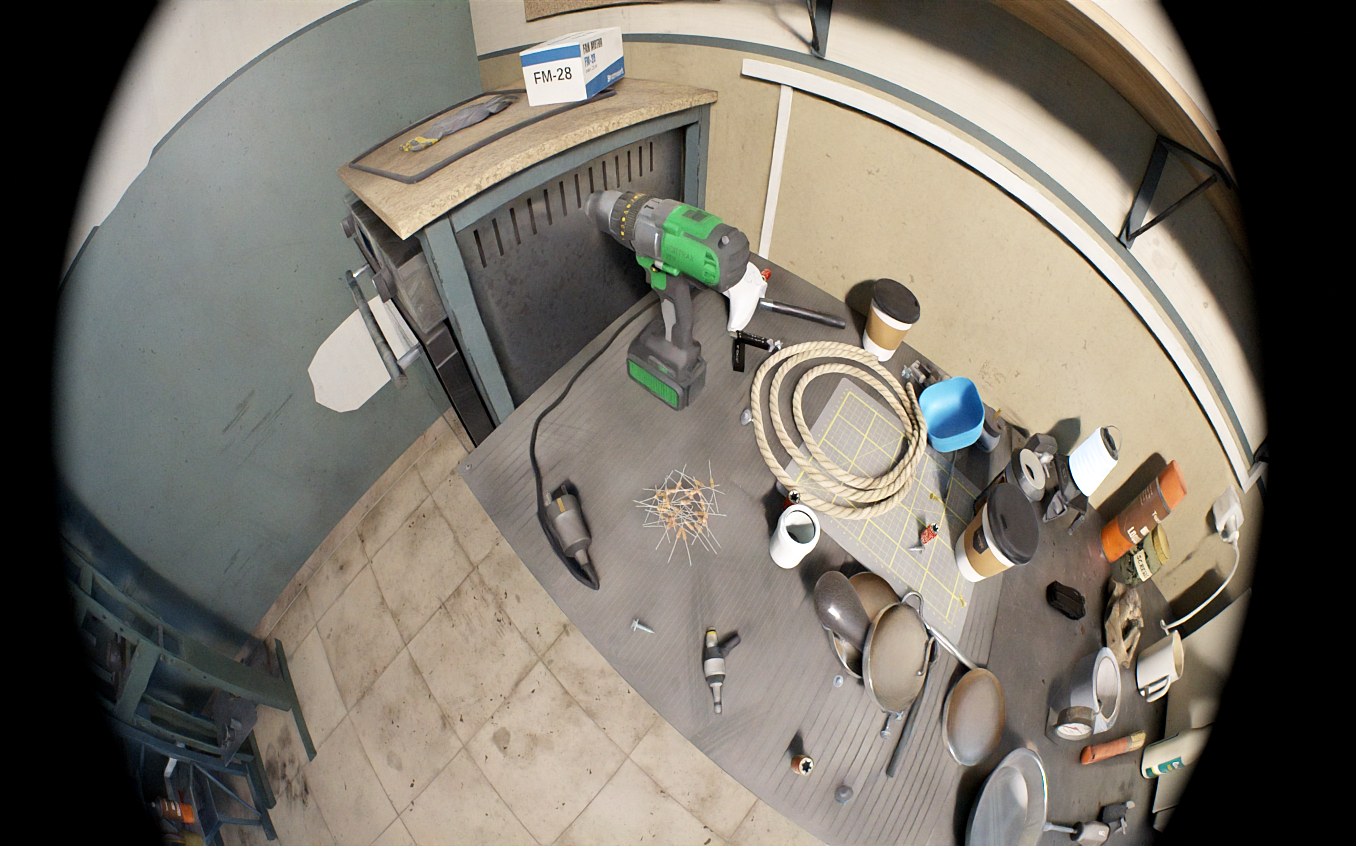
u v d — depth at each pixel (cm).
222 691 54.2
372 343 109.2
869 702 28.8
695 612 35.3
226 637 70.3
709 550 39.0
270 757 62.5
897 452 44.7
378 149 54.9
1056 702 22.1
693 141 61.1
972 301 45.2
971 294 44.8
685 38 52.9
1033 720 22.2
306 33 41.0
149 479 35.9
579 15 61.3
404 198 31.6
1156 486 20.1
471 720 93.4
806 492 40.8
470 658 105.0
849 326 59.5
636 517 41.1
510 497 42.3
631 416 48.9
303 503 101.5
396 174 35.7
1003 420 47.9
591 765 89.0
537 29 70.0
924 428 42.6
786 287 65.1
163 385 38.7
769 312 60.9
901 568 36.0
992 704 24.0
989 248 38.8
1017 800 16.7
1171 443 18.5
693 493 41.9
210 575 63.1
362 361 108.1
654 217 34.0
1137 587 24.8
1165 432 19.6
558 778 86.0
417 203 29.9
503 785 82.8
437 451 151.2
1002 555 27.4
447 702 95.5
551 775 86.4
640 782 86.5
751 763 26.8
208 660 44.3
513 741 91.3
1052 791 15.5
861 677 29.5
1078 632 25.9
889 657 28.3
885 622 29.7
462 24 78.2
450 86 88.4
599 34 45.7
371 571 118.1
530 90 49.4
